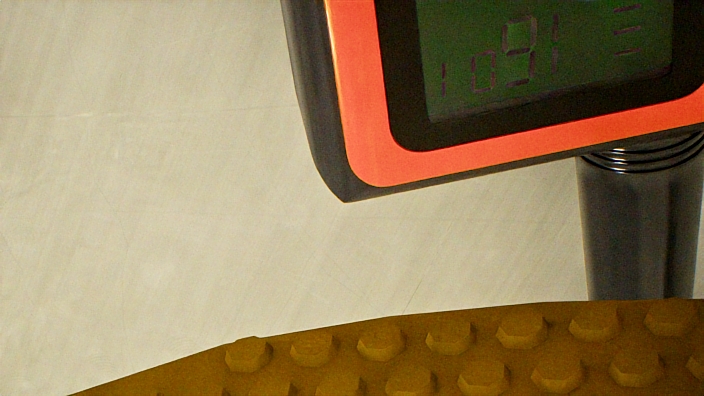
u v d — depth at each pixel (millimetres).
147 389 94
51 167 249
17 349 276
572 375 86
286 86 242
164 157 250
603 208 218
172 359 281
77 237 259
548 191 262
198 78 240
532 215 265
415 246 268
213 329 277
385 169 199
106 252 262
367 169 199
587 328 88
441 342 91
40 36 232
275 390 91
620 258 223
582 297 280
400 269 271
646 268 223
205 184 254
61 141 246
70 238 259
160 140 247
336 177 203
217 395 92
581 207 224
